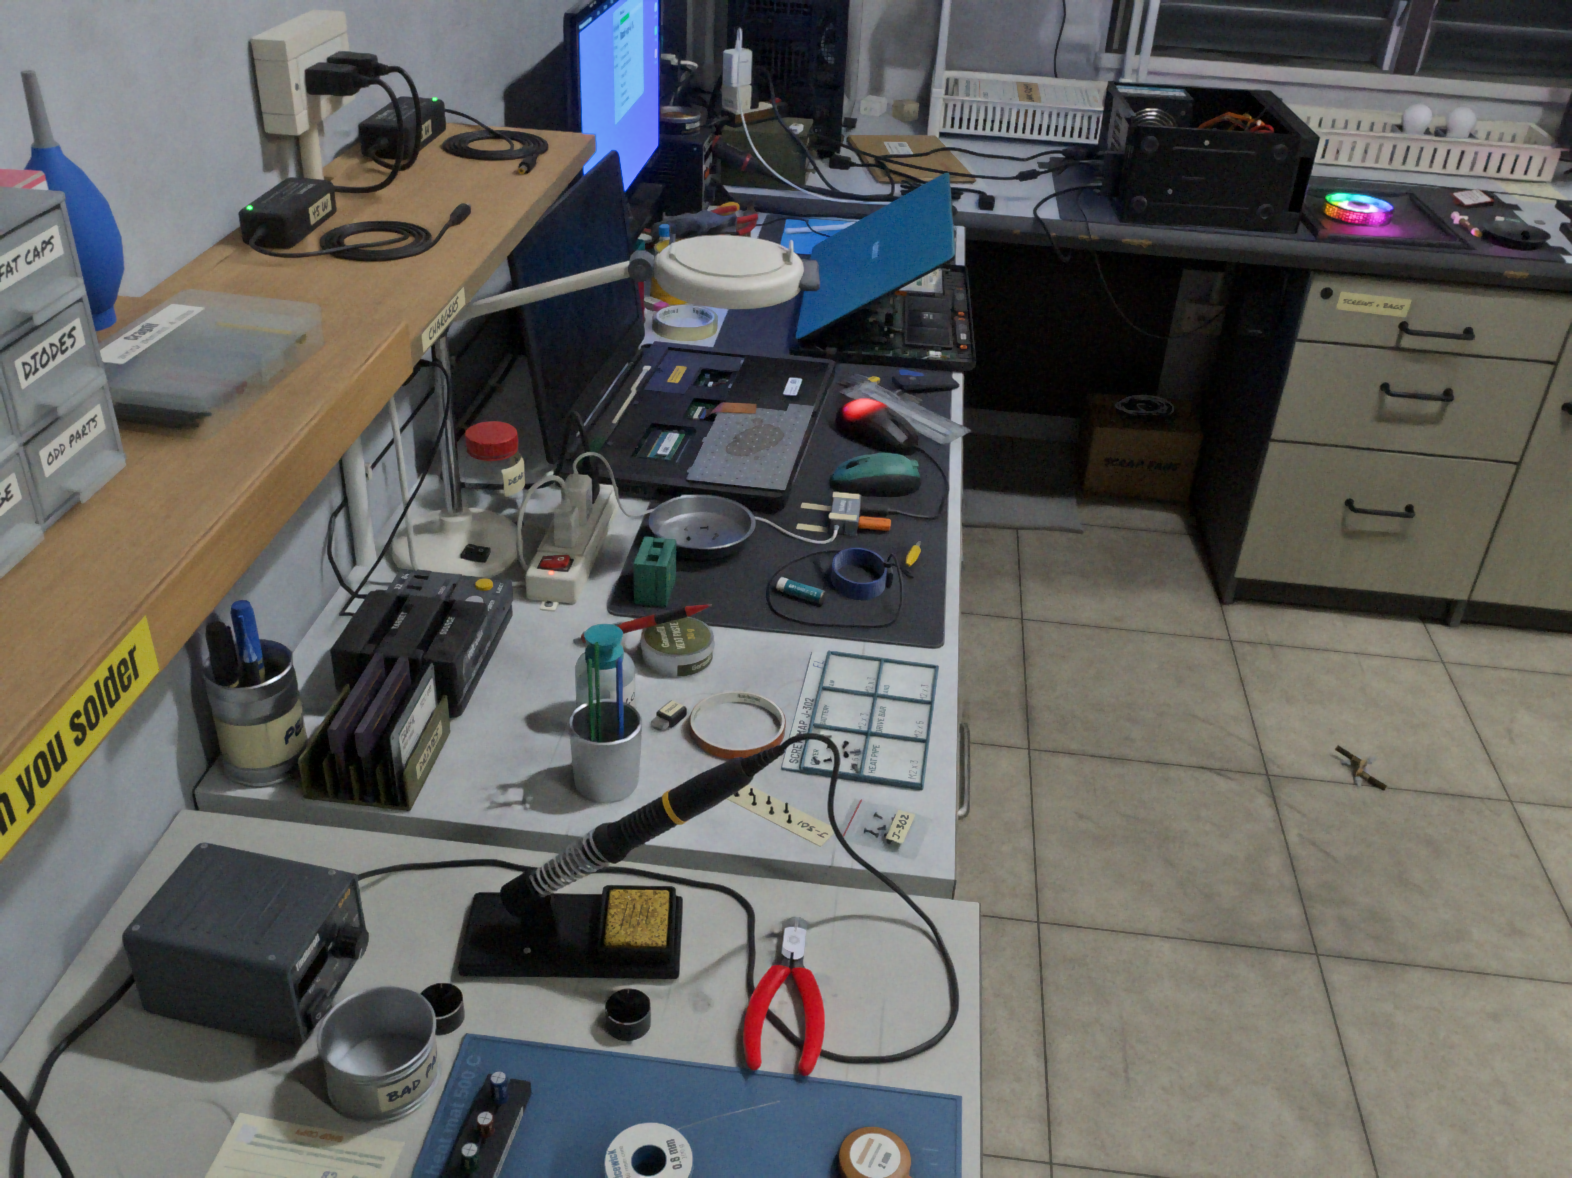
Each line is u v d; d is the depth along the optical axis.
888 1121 0.858
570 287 1.243
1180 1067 1.809
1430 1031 1.879
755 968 0.960
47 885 0.905
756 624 1.310
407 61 1.380
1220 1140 1.719
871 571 1.400
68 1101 0.844
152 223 0.950
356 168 1.204
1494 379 2.421
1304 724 2.445
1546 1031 1.888
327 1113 0.847
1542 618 2.712
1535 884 2.130
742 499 1.480
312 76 1.087
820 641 1.297
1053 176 2.551
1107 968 1.947
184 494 0.638
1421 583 2.652
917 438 1.626
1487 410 2.453
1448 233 2.370
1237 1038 1.854
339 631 1.273
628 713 1.103
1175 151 2.268
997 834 2.169
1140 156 2.275
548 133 1.326
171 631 0.584
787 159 2.380
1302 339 2.437
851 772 1.136
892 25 2.883
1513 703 2.528
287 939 0.860
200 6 0.982
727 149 2.352
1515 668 2.624
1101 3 2.815
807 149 2.360
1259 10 2.822
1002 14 2.848
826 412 1.706
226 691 1.040
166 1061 0.872
